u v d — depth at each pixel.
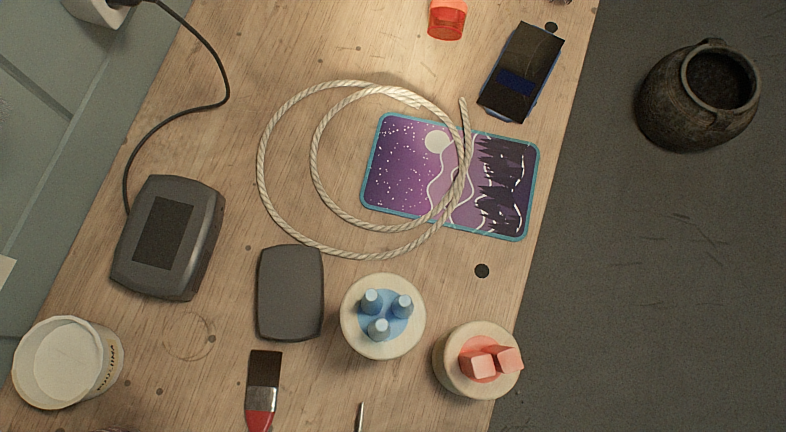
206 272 0.667
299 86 0.737
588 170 1.659
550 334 1.525
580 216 1.619
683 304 1.548
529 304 1.548
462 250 0.675
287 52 0.752
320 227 0.683
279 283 0.632
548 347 1.515
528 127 0.721
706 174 1.656
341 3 0.773
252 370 0.626
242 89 0.736
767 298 1.553
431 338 0.646
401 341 0.489
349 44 0.755
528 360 1.505
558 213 1.622
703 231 1.607
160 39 0.731
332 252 0.666
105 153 0.691
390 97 0.733
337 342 0.645
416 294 0.501
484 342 0.561
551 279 1.567
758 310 1.544
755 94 1.452
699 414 1.467
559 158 1.670
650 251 1.590
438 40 0.757
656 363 1.504
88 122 0.639
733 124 1.471
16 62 0.509
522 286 0.663
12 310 0.612
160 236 0.631
